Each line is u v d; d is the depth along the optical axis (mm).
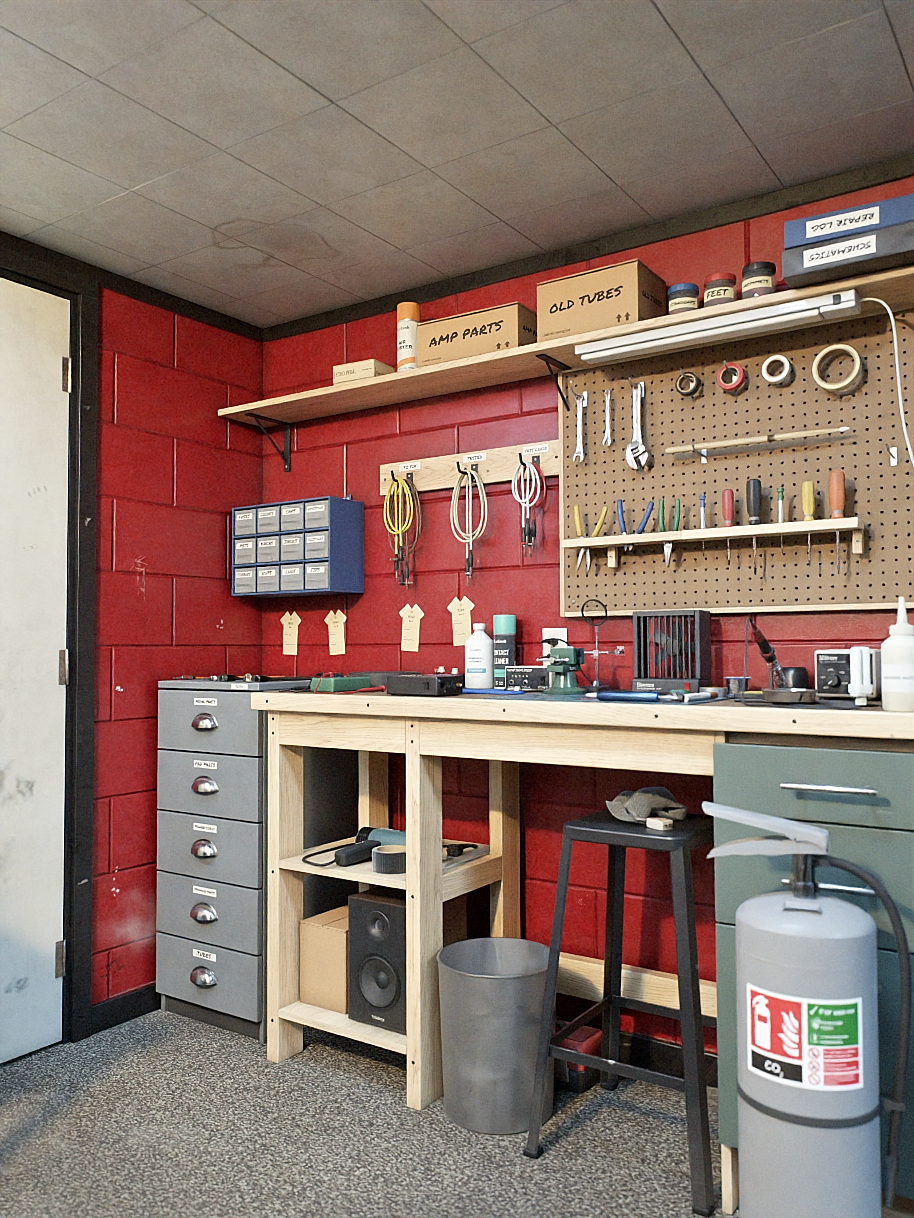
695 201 2217
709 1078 1780
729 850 1492
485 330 2384
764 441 2095
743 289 2069
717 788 1713
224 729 2524
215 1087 2199
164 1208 1724
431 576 2685
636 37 1619
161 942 2639
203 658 2852
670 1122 2026
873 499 2012
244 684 2486
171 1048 2415
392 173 2078
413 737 2121
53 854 2432
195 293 2774
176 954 2603
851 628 2054
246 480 3014
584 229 2363
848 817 1588
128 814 2621
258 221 2308
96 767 2542
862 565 2020
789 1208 1370
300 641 2958
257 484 3053
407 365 2588
